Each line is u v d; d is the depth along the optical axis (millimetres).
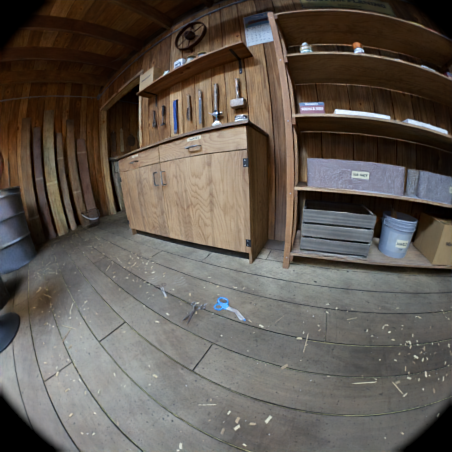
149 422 204
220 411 271
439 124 424
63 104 1493
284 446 142
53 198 1629
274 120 1078
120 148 2856
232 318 645
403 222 597
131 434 146
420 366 171
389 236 692
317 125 800
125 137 2901
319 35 568
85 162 2169
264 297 761
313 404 249
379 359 299
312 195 1129
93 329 502
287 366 402
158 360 434
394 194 577
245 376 386
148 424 197
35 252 1105
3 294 361
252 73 1002
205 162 963
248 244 998
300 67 662
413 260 595
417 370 167
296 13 416
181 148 1012
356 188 699
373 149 811
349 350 391
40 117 1196
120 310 652
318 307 640
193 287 859
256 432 199
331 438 123
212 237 1112
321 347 442
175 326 599
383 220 739
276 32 523
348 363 344
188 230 1198
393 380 198
